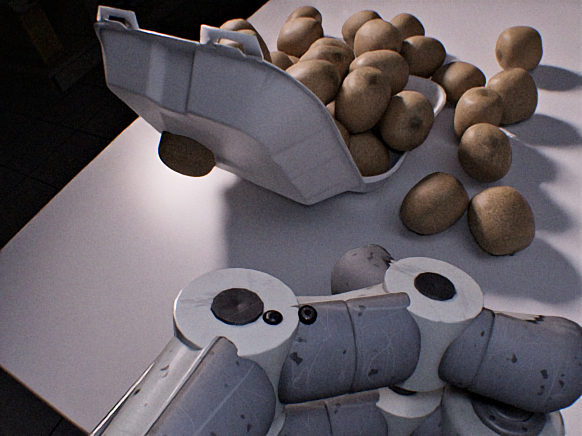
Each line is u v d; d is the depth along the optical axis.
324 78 0.333
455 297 0.092
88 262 0.381
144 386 0.070
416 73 0.440
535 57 0.445
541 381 0.083
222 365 0.070
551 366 0.083
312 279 0.339
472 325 0.089
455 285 0.096
